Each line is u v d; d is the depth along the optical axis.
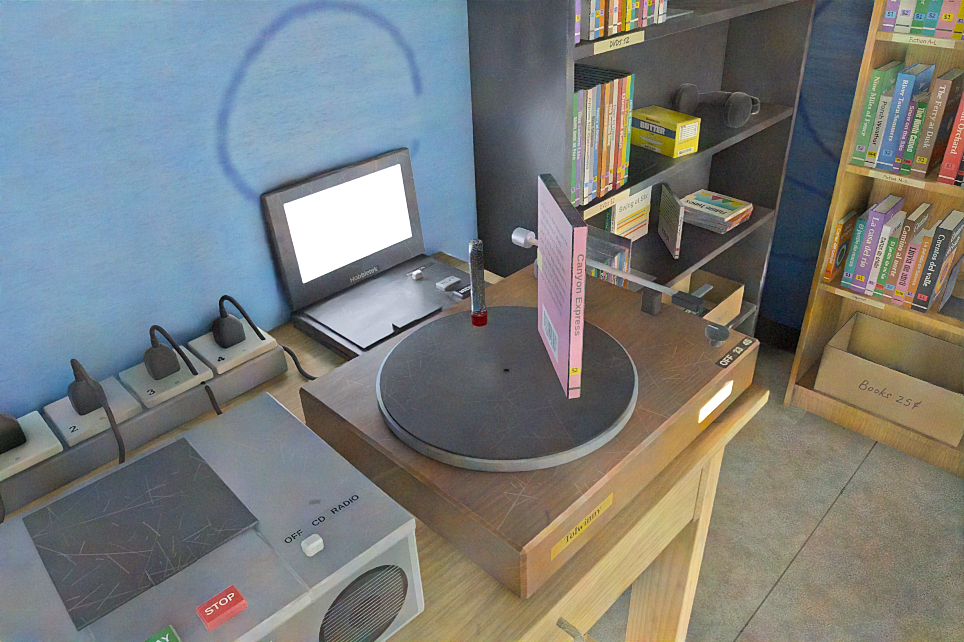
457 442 0.660
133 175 0.801
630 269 1.508
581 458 0.658
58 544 0.525
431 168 1.135
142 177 0.809
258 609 0.477
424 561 0.655
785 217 2.214
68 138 0.738
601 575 0.745
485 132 1.150
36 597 0.489
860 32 1.847
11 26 0.664
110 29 0.729
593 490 0.626
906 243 1.730
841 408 2.046
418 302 0.999
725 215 1.638
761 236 1.815
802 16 1.525
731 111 1.451
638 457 0.670
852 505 1.804
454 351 0.789
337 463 0.599
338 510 0.552
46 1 0.678
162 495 0.567
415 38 1.021
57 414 0.781
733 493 1.859
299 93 0.918
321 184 0.963
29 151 0.715
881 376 1.914
